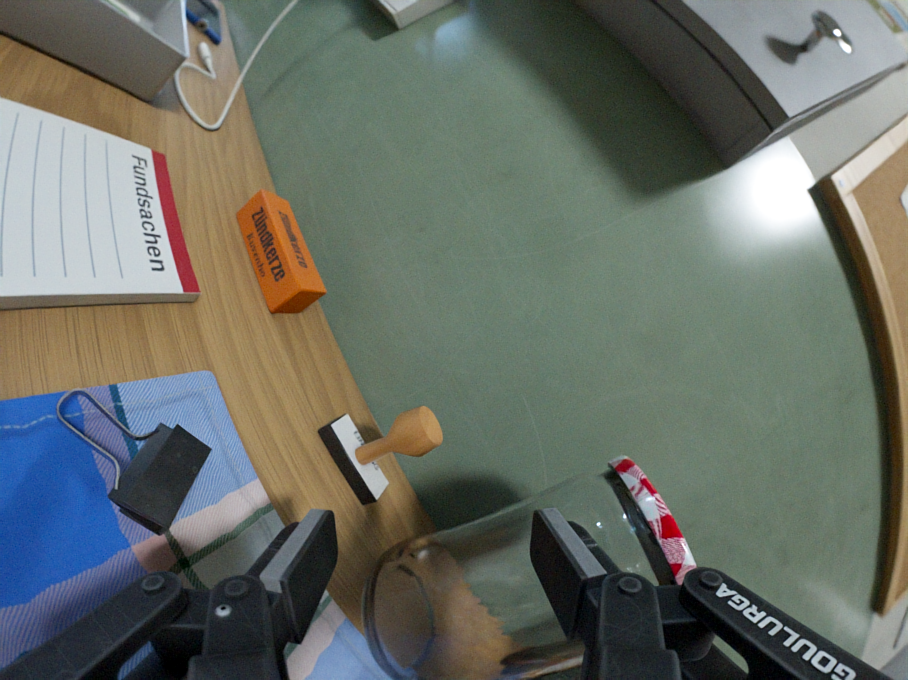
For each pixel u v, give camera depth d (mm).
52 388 51
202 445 83
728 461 172
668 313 185
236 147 214
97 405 60
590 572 54
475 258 216
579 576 53
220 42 237
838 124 129
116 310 83
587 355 199
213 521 84
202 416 103
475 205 216
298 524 78
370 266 235
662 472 186
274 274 175
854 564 117
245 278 168
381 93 233
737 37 99
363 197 236
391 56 231
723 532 170
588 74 192
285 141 257
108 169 84
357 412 213
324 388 193
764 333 166
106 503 53
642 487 97
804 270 154
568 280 202
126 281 84
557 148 201
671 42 139
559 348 204
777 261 161
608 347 196
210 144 179
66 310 62
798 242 155
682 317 183
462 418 219
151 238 102
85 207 71
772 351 164
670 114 178
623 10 152
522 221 208
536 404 207
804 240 153
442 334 222
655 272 187
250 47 280
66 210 63
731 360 173
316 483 143
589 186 197
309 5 258
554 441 205
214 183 171
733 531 167
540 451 207
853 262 137
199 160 162
